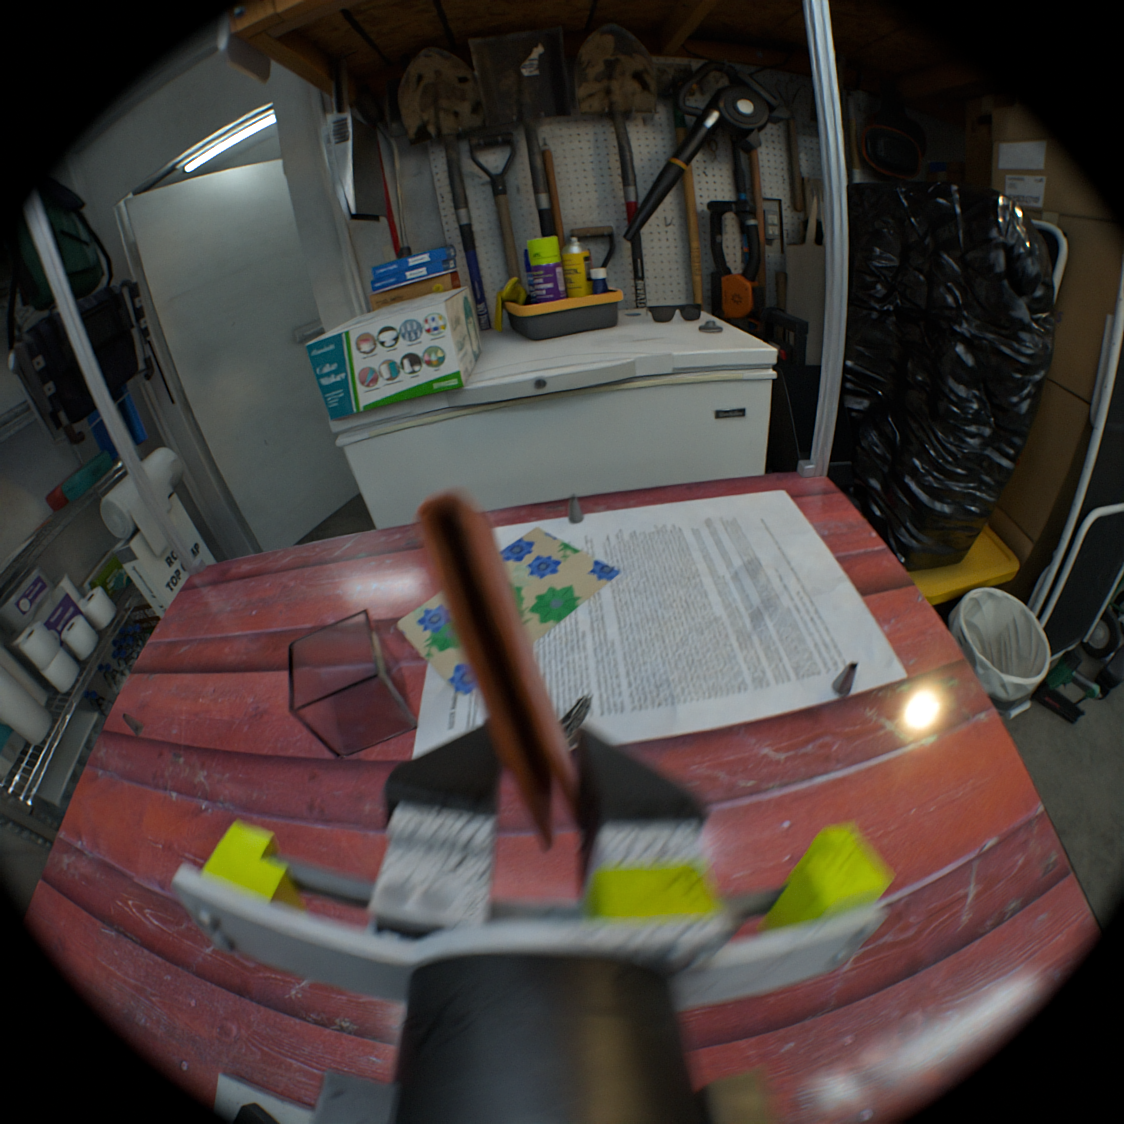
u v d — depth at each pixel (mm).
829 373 448
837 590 392
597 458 870
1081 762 621
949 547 828
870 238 665
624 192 969
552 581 459
